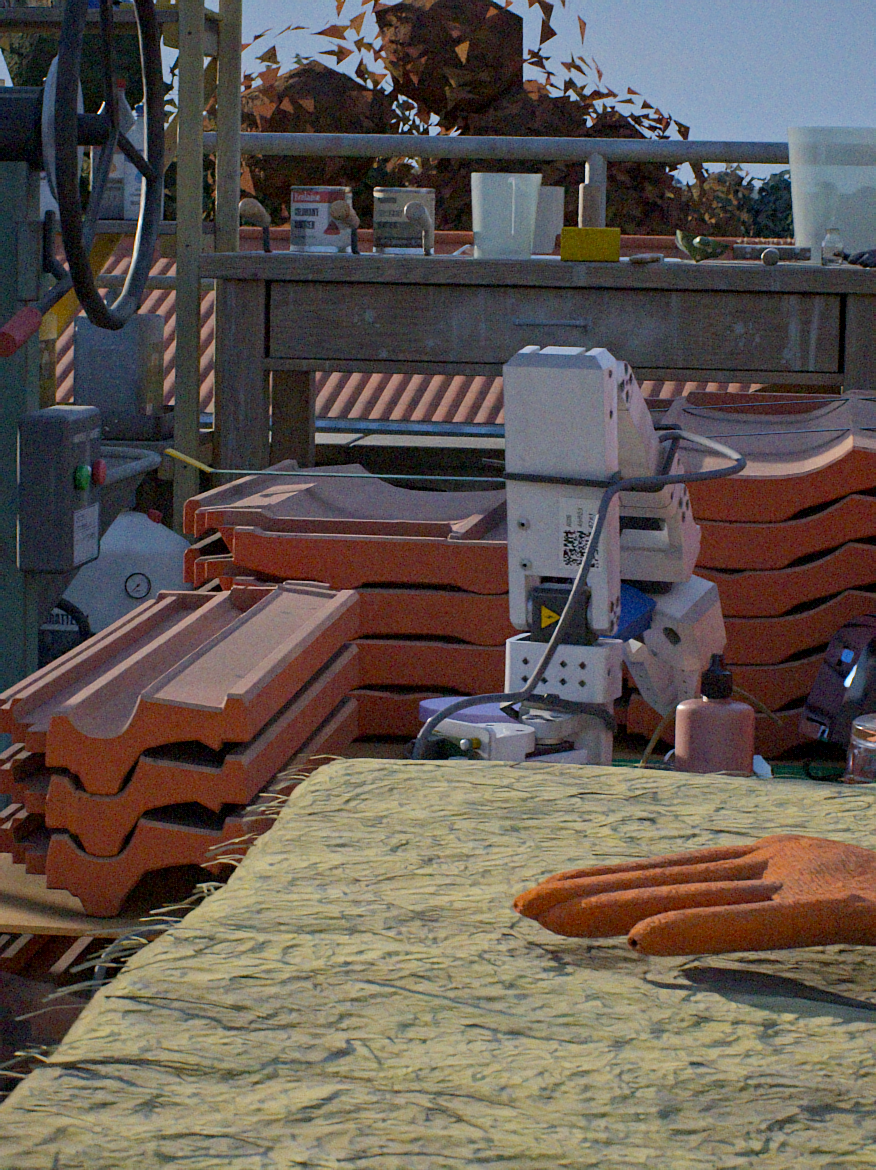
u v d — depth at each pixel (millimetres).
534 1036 758
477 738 1433
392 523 1907
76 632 4522
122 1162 644
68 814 1409
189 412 5141
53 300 2830
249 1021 776
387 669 1887
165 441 5196
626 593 1642
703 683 1630
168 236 5110
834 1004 796
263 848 1035
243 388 4931
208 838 1403
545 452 1478
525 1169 631
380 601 1883
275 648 1578
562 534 1486
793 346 4810
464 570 1874
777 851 853
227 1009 782
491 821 1058
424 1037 758
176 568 4992
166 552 4978
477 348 4876
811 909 810
